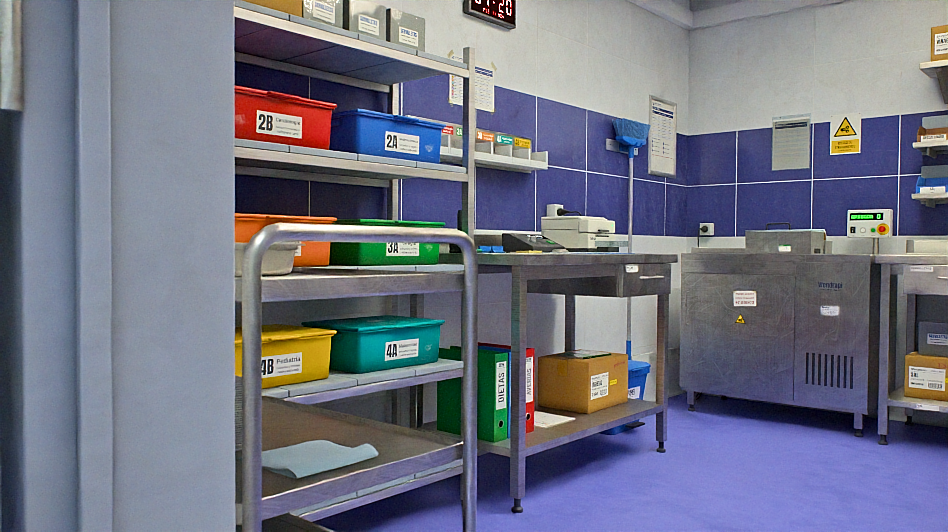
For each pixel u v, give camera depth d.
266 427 1.521
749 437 3.767
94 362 0.756
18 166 0.720
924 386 3.626
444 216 3.248
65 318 0.746
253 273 1.000
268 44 2.353
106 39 0.758
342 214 2.833
